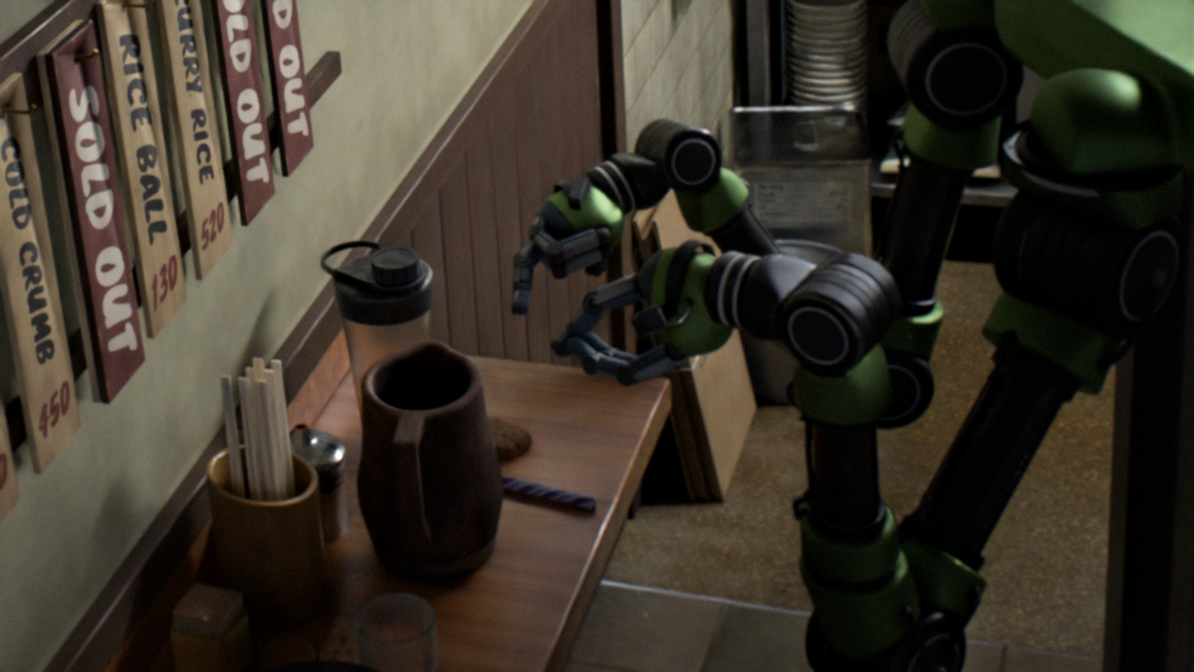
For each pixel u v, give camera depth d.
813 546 1.847
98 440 1.891
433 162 2.624
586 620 3.448
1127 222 1.888
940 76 2.327
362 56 2.439
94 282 1.782
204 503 2.055
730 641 3.368
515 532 2.100
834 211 4.052
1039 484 3.653
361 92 2.442
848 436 1.800
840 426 1.793
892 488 3.684
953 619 1.900
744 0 4.451
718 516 3.661
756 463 3.789
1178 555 2.236
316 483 1.992
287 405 2.234
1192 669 2.234
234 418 1.964
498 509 2.042
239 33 2.051
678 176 2.414
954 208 2.419
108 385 1.809
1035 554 3.486
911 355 2.464
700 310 1.836
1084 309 1.919
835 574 1.840
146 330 1.903
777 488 3.716
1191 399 2.162
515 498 2.151
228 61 2.030
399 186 2.569
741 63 4.457
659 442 3.877
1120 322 1.917
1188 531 2.201
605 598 3.493
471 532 2.019
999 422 1.933
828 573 1.843
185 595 1.947
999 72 2.320
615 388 2.314
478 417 2.010
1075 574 3.431
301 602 1.993
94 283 1.782
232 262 2.137
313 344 2.292
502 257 2.974
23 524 1.775
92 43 1.768
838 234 4.067
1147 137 1.873
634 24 3.600
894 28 2.412
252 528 1.963
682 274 1.846
